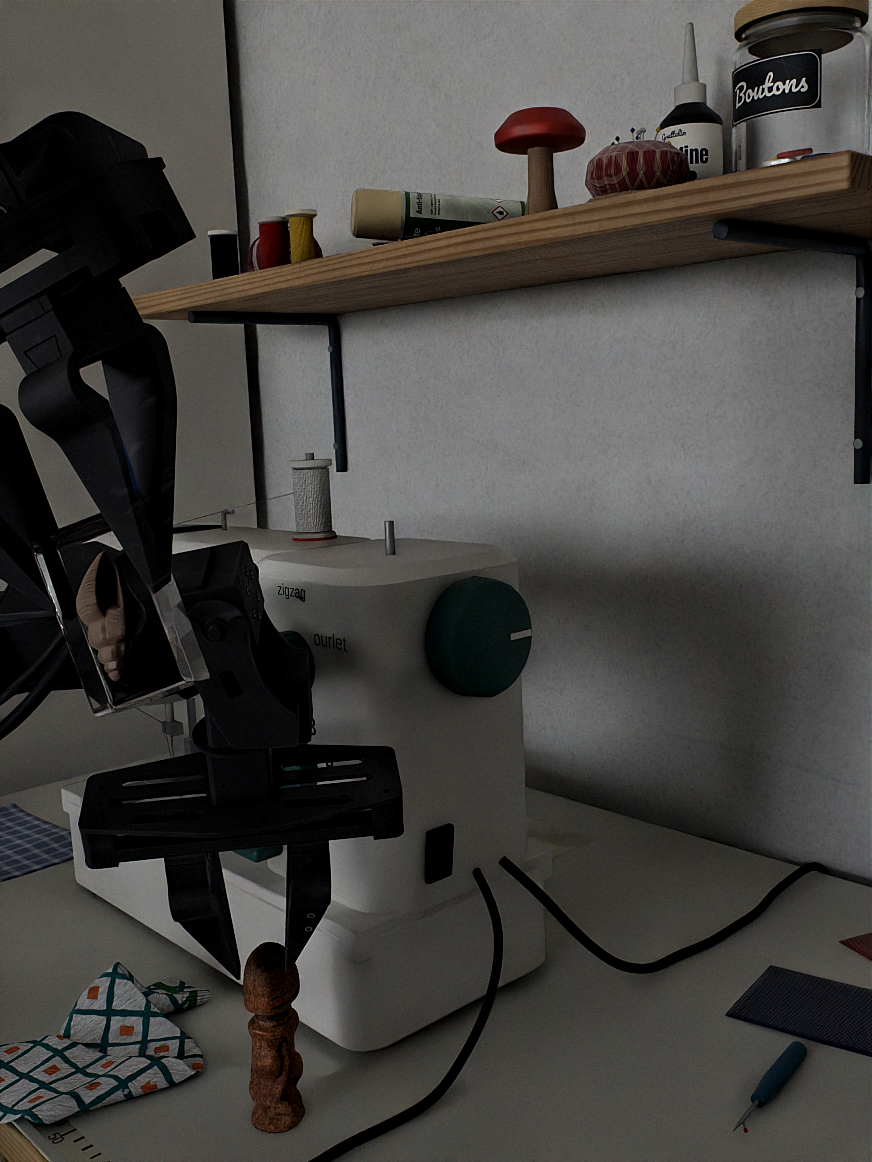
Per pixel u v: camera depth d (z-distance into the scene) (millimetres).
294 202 1340
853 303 856
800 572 920
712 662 994
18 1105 640
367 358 1280
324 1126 619
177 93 1326
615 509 1050
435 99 1148
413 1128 614
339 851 685
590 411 1056
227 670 486
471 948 717
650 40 954
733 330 934
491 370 1142
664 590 1022
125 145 413
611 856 968
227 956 578
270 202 1374
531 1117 619
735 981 753
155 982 785
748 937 813
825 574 904
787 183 652
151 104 1306
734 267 926
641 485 1025
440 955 699
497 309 1125
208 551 501
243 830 522
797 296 889
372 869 672
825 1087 634
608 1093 637
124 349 346
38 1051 693
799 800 949
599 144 1007
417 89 1165
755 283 914
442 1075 662
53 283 317
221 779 530
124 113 1285
